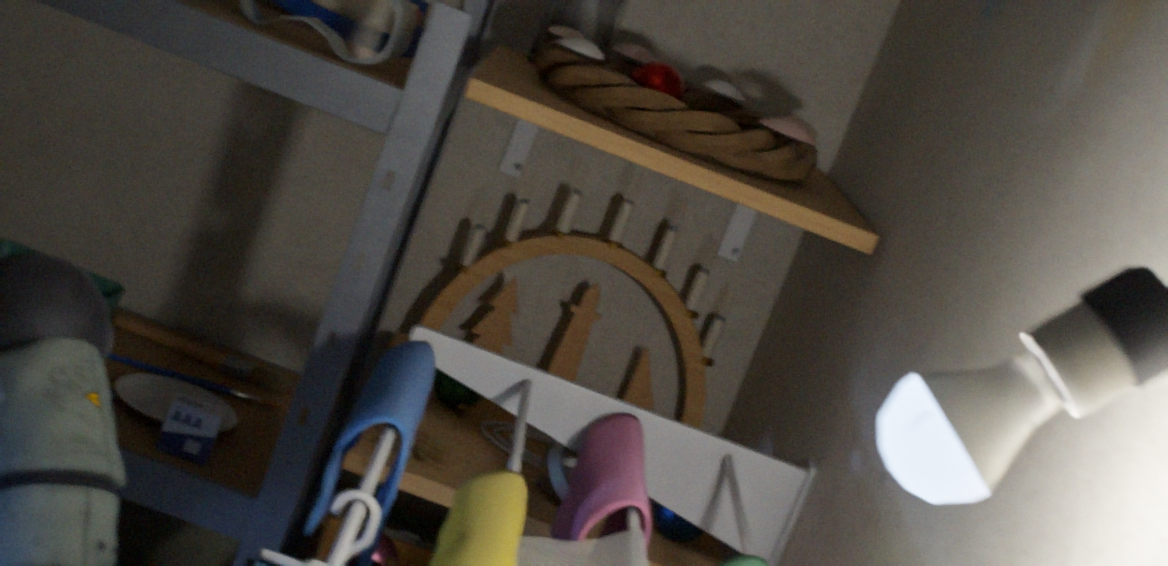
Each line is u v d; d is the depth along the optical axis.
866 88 1.835
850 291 1.549
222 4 1.513
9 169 1.866
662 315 1.906
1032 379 0.730
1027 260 1.085
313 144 1.862
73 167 1.866
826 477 1.385
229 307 1.901
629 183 1.874
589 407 1.414
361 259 1.890
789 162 1.543
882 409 1.294
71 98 1.850
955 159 1.355
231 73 1.430
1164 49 0.983
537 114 1.446
